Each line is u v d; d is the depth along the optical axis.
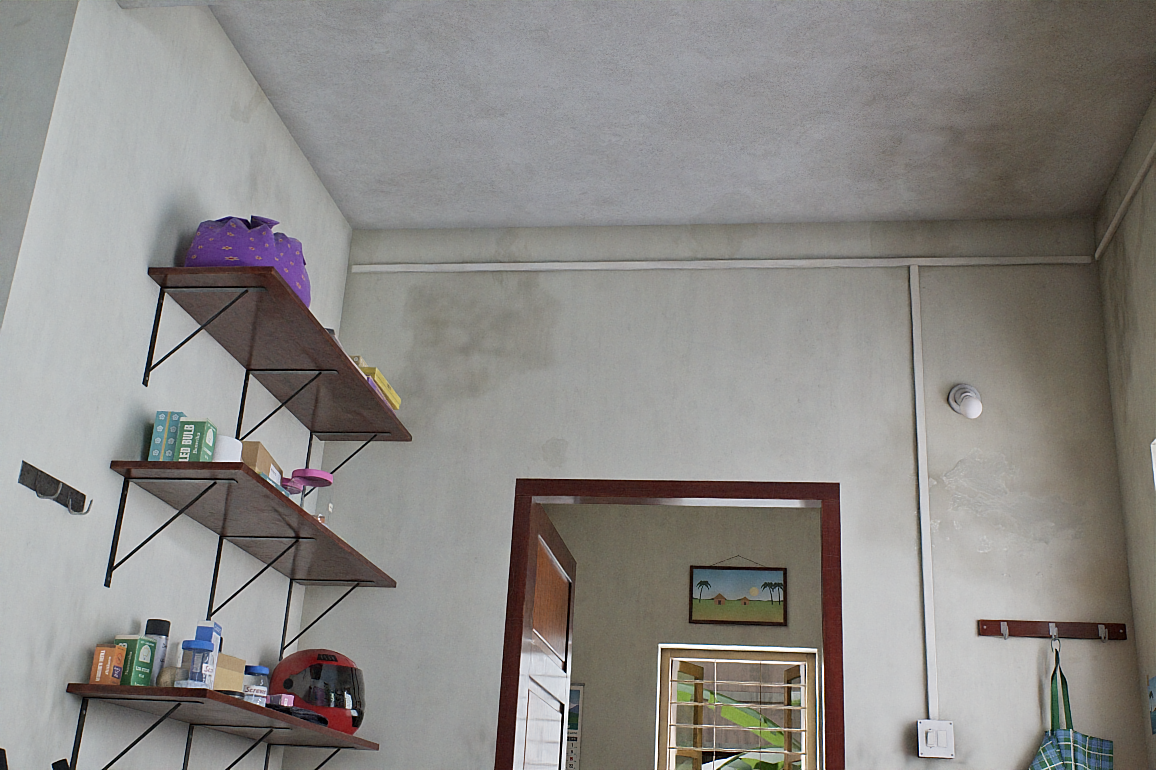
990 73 3.249
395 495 3.904
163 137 2.931
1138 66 3.187
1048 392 3.738
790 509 6.619
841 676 3.528
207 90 3.161
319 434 3.888
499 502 3.850
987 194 3.821
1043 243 3.910
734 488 3.764
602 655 6.480
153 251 2.884
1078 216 3.916
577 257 4.115
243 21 3.214
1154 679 3.282
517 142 3.688
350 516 3.900
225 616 3.272
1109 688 3.421
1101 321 3.794
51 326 2.472
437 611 3.754
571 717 6.379
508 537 3.806
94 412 2.632
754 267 4.008
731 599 6.484
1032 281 3.870
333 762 3.636
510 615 3.719
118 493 2.730
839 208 3.951
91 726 2.623
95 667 2.574
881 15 3.054
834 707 3.501
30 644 2.404
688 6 3.061
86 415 2.601
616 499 3.834
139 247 2.820
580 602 6.595
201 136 3.128
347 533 3.881
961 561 3.596
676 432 3.853
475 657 3.689
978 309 3.862
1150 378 3.325
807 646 6.355
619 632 6.510
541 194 3.970
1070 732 3.341
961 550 3.607
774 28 3.123
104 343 2.671
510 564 3.775
